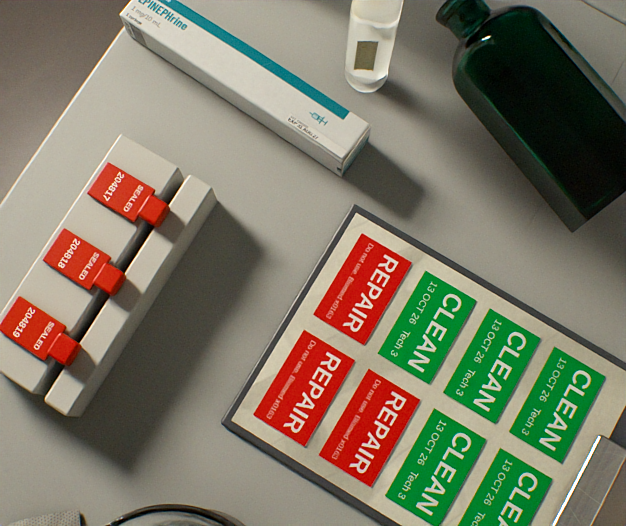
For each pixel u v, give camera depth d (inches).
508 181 19.73
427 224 19.50
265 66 19.17
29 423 18.50
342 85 20.23
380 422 18.34
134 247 18.70
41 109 57.74
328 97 19.03
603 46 20.49
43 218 19.50
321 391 18.48
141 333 18.94
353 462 18.16
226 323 19.00
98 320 17.93
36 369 17.70
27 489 18.19
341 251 19.18
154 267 18.18
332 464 18.18
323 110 18.96
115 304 18.00
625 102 20.17
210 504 18.15
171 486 18.23
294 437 18.27
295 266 19.28
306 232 19.45
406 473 18.11
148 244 18.29
